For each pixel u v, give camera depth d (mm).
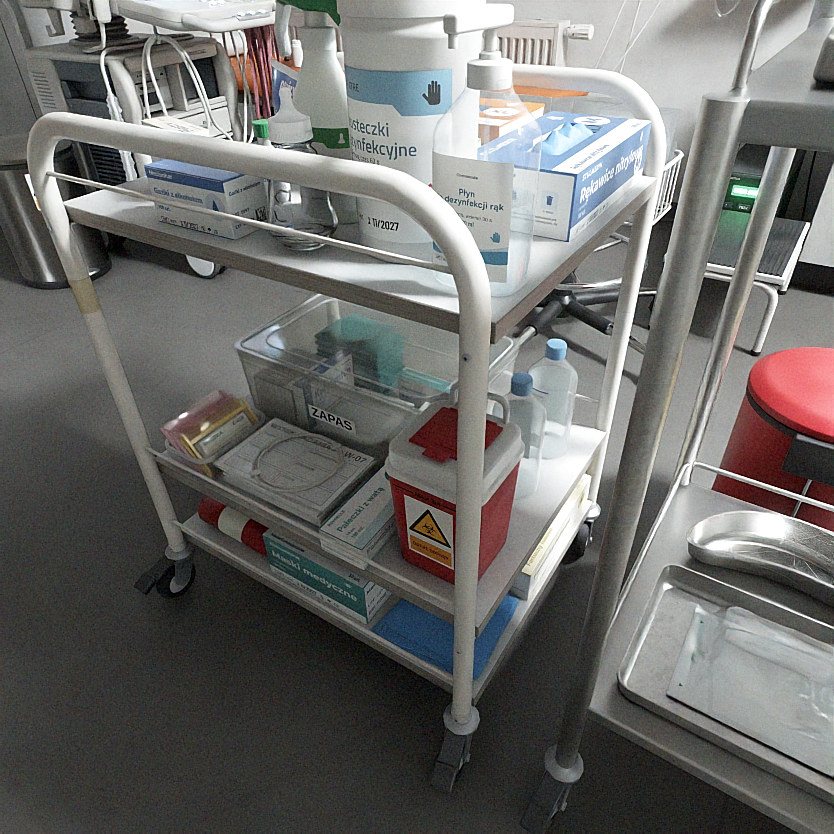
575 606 1096
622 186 727
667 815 835
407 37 481
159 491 1004
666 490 1318
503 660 1017
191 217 669
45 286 2150
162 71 2069
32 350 1836
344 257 611
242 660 1028
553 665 1008
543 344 1800
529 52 2395
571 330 1860
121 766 900
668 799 850
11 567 1194
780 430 941
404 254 588
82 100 2017
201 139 545
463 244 454
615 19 2220
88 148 2123
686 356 1732
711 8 2137
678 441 1444
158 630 1076
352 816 842
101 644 1058
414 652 886
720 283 2084
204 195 640
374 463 924
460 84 515
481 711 951
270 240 650
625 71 2371
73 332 1917
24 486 1373
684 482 980
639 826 825
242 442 967
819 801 625
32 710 970
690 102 2310
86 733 939
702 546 827
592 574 1149
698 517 929
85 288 794
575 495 1050
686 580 824
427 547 771
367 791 866
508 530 863
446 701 965
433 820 836
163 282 2187
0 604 1127
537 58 2392
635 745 907
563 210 614
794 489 965
